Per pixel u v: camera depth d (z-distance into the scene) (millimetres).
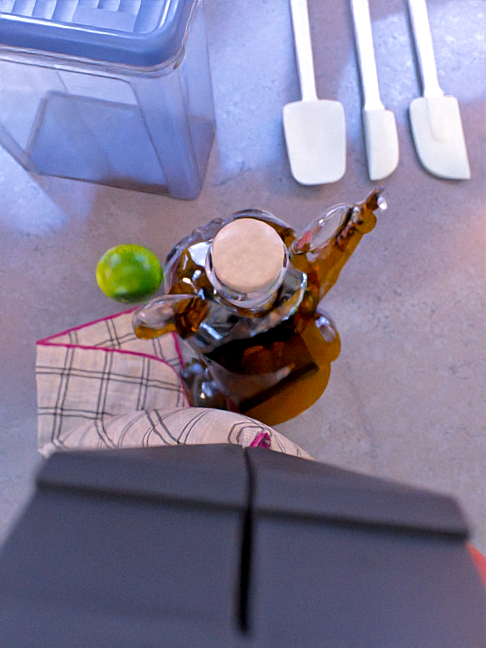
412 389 386
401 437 378
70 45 243
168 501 50
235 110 446
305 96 437
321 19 467
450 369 389
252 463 68
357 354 393
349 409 383
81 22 247
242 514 50
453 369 389
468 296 403
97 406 385
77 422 382
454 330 396
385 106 445
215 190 429
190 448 87
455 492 368
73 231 422
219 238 178
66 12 249
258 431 135
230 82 453
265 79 453
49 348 392
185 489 50
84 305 407
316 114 427
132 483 51
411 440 377
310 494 52
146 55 240
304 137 424
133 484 50
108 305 406
